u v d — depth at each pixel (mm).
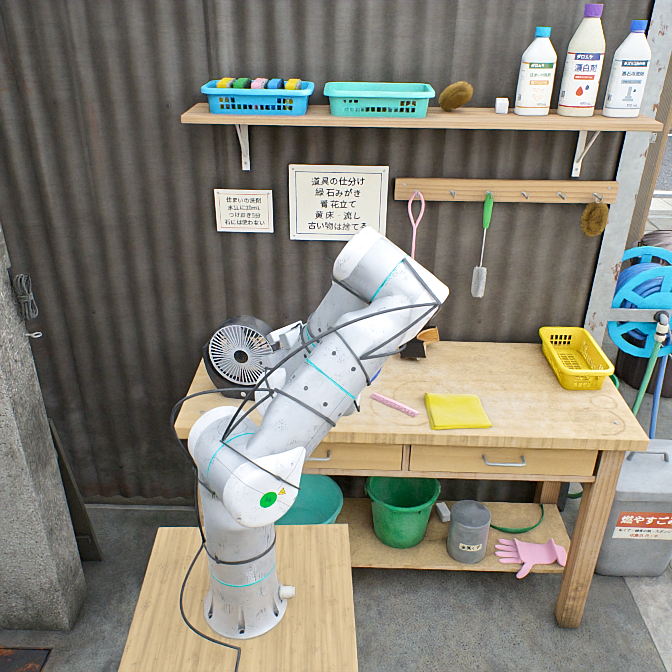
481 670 1909
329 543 1428
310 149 1828
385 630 2021
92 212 1946
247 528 1118
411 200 1829
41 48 1730
